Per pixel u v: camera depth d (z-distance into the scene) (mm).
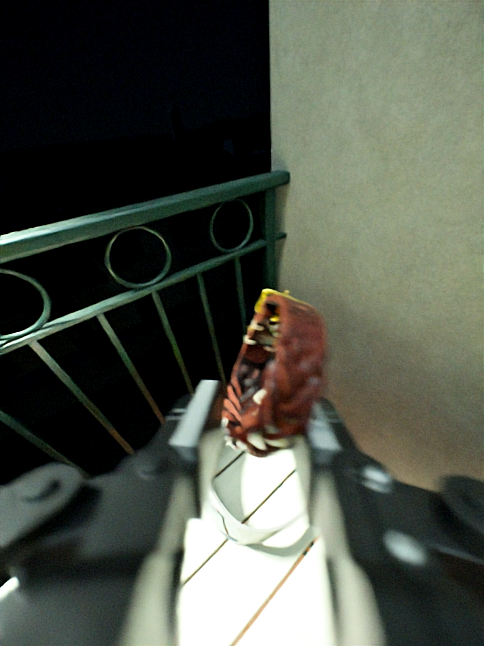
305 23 415
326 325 708
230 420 96
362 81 390
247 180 515
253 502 360
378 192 444
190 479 54
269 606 282
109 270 437
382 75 368
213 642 266
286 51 459
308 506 58
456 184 357
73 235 367
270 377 60
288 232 661
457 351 460
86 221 372
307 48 429
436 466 623
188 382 706
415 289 469
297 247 660
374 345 605
